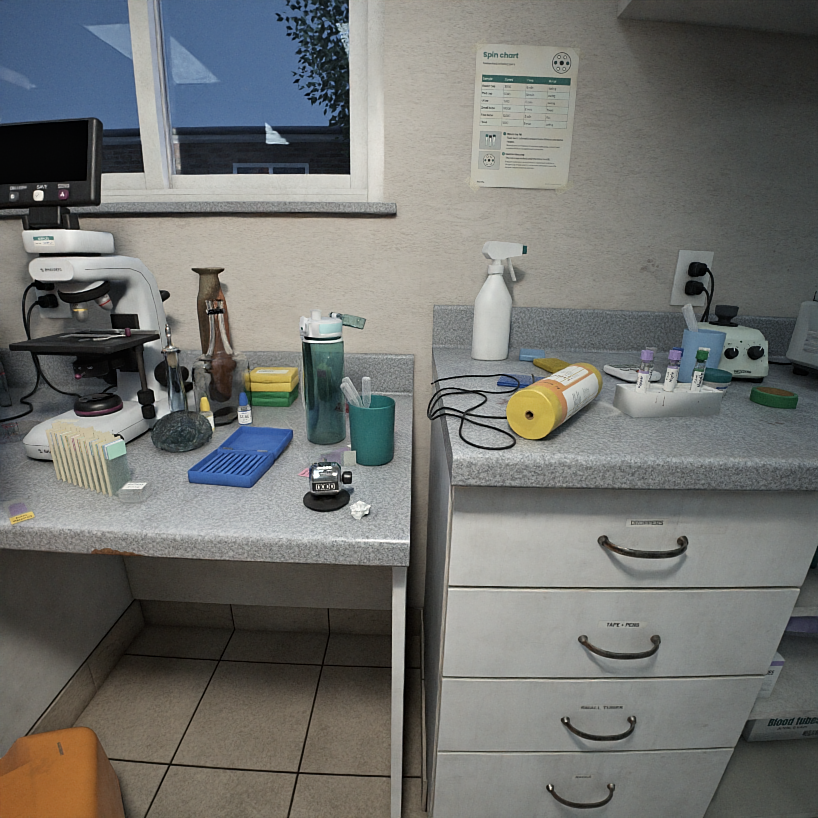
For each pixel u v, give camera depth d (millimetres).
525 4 873
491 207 998
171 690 1165
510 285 1051
